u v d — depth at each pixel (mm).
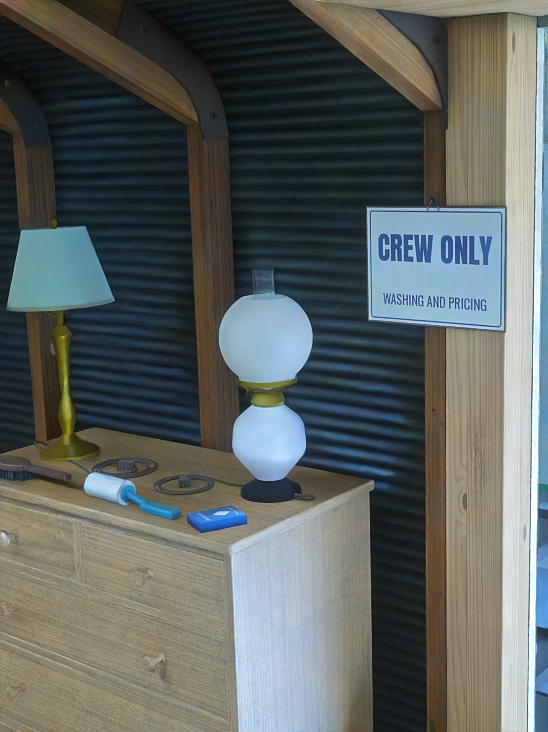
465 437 2138
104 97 2685
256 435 2107
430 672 2289
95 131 2755
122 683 2198
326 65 2246
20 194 2846
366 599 2313
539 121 2073
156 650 2115
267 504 2131
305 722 2178
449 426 2157
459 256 2072
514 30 1960
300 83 2316
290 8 2123
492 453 2107
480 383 2097
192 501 2164
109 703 2235
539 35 2039
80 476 2358
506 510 2124
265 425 2109
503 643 2172
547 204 2911
